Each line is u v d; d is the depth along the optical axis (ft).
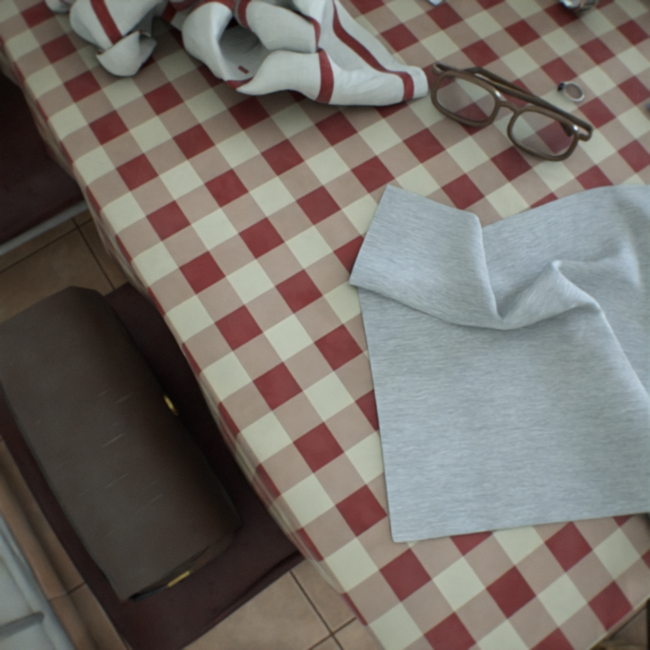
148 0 1.430
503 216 1.518
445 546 1.279
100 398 1.631
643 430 1.327
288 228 1.480
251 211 1.489
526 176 1.556
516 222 1.510
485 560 1.273
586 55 1.691
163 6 1.631
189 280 1.429
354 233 1.484
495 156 1.569
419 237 1.484
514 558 1.277
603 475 1.332
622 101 1.649
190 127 1.553
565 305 1.371
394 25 1.685
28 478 2.186
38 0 1.666
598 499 1.317
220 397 1.357
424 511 1.295
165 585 1.595
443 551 1.276
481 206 1.523
